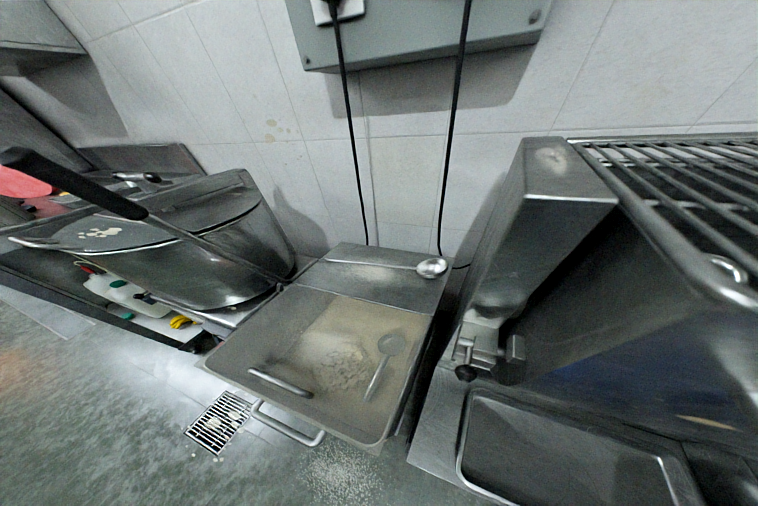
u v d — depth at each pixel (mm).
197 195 532
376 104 485
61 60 661
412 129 499
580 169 198
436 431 487
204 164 845
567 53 340
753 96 314
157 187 778
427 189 605
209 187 550
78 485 732
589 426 450
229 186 593
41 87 816
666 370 138
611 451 439
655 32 301
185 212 491
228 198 552
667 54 311
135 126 809
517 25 275
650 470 413
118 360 1116
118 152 948
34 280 1024
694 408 162
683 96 335
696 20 284
